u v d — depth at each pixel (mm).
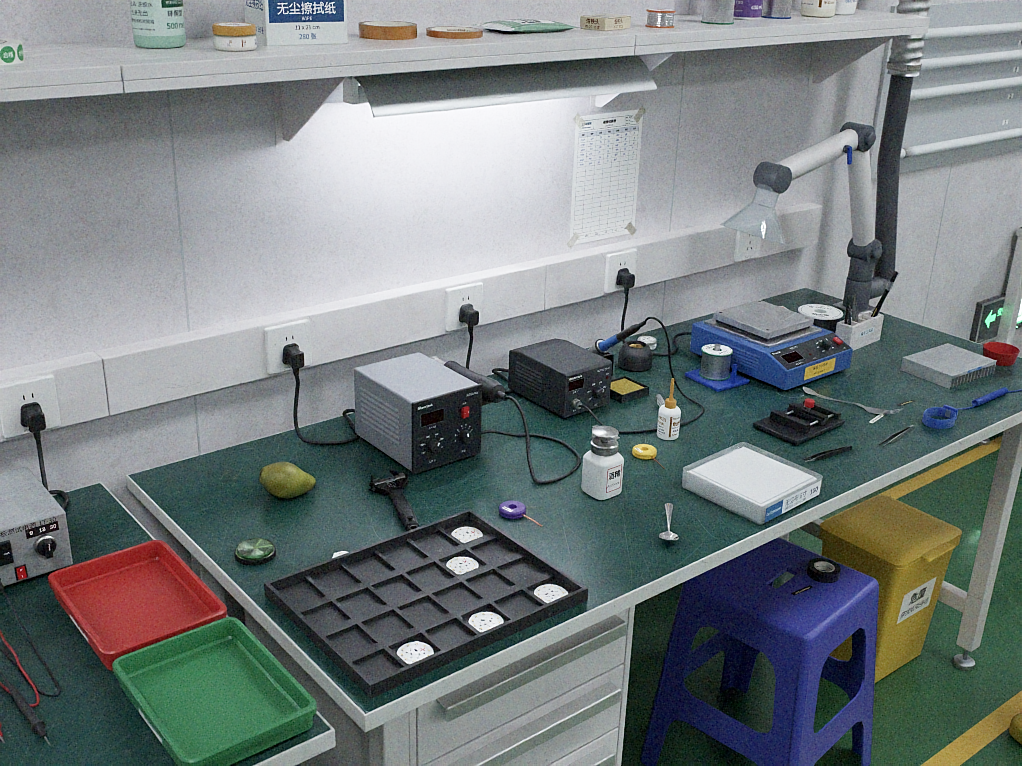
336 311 2001
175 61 1466
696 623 2175
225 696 1344
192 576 1529
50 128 1632
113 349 1790
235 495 1814
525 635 1489
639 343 2375
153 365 1813
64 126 1644
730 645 2491
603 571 1638
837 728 2189
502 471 1918
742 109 2566
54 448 1795
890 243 2763
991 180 3375
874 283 2762
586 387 2122
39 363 1729
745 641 2102
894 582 2464
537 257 2317
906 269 3237
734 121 2562
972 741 2435
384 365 1984
